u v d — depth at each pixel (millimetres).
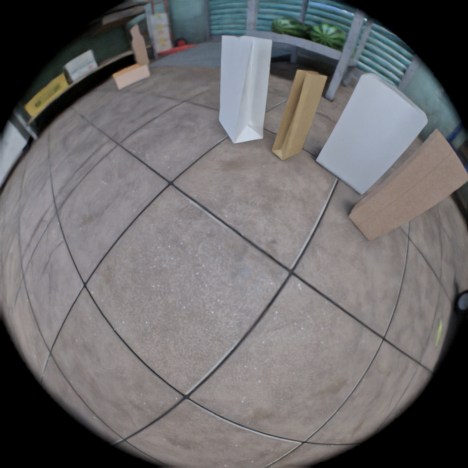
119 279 236
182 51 968
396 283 236
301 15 406
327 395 155
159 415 134
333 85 466
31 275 203
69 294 210
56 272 223
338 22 364
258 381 180
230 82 254
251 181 318
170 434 112
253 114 312
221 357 197
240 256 261
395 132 165
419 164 112
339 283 243
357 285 240
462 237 291
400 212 178
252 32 410
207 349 202
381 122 175
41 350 123
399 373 138
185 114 422
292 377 180
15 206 294
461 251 257
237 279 247
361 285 240
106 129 421
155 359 187
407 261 255
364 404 124
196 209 291
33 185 335
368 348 187
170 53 984
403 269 247
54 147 432
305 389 167
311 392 163
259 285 244
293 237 275
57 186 321
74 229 267
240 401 162
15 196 320
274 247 267
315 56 799
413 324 188
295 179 325
